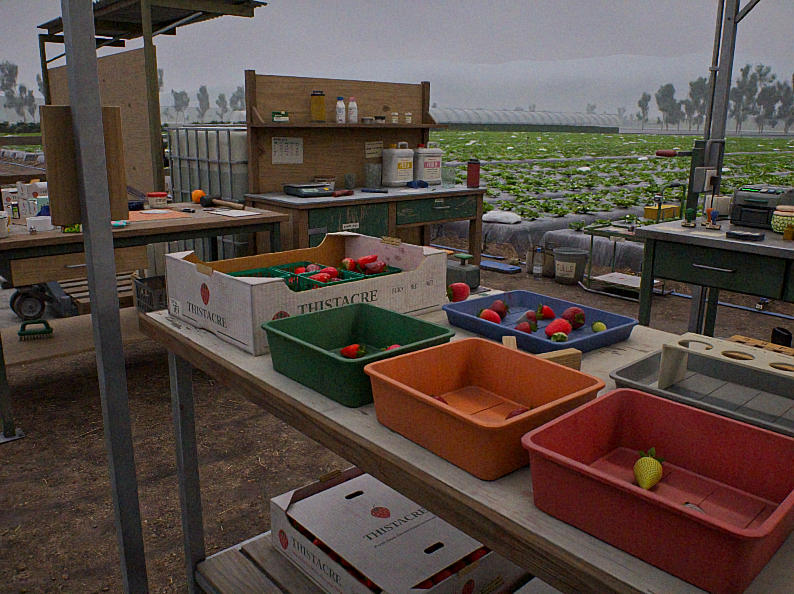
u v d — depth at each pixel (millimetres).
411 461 771
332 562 1339
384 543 1364
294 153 3888
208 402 3040
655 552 580
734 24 2902
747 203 2627
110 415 1395
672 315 4513
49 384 3216
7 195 5847
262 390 991
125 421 1420
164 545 2000
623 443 795
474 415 887
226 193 3931
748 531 512
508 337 1109
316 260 1570
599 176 12134
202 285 1211
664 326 4273
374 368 866
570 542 622
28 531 2049
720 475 717
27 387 3172
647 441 776
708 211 2636
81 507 2188
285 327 1065
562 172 13318
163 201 3488
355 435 836
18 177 6487
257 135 3683
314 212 3438
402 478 764
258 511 2189
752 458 692
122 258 2828
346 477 1640
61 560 1918
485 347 965
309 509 1483
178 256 1292
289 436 2716
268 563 1476
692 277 2477
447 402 928
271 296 1108
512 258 6342
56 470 2420
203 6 4545
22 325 3043
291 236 3500
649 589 557
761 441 685
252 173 3709
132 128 4856
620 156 22021
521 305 1426
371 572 1274
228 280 1134
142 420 2844
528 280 5509
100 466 2453
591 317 1294
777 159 20537
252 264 1454
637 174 13246
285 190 3713
